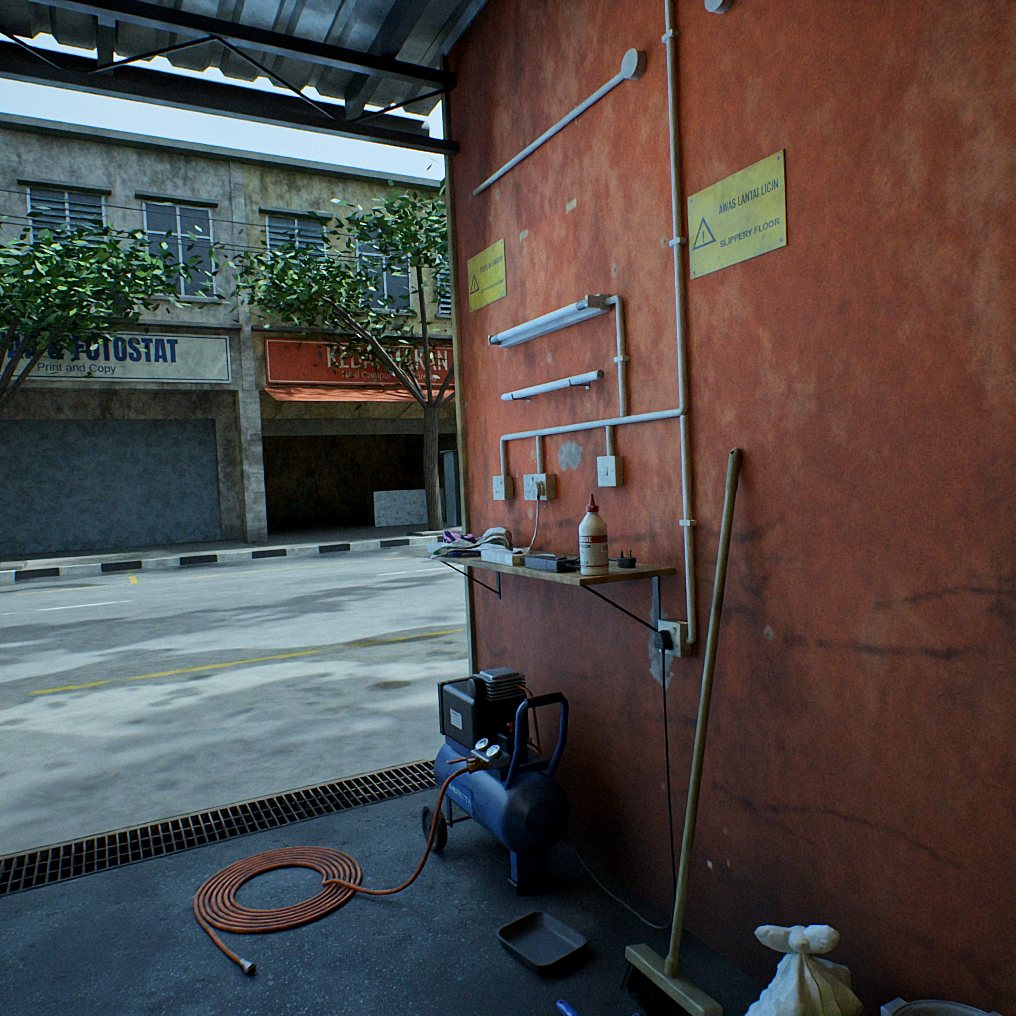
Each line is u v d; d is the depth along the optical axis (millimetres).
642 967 1767
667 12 1888
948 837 1399
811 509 1623
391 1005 1824
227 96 3060
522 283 2627
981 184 1280
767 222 1676
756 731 1800
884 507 1473
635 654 2193
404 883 2255
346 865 2480
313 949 2059
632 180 2078
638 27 2018
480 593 3065
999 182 1255
